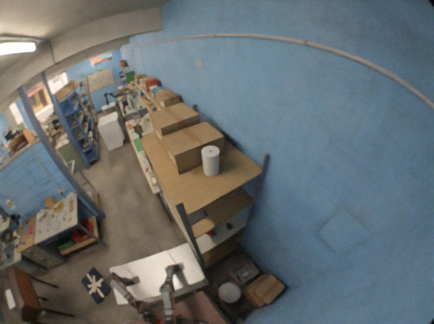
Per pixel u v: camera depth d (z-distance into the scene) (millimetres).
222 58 885
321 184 668
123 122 5130
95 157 3560
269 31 539
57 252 1606
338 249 656
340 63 376
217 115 1238
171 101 1611
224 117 1168
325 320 352
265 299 1181
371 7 150
